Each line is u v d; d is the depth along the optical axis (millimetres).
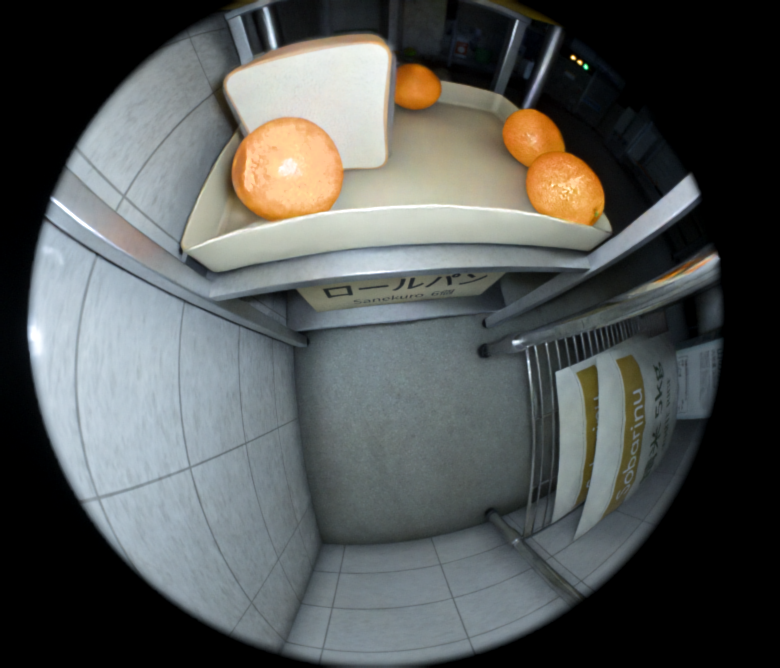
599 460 137
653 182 566
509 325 448
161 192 102
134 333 90
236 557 101
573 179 101
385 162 166
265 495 210
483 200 168
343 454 386
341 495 362
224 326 213
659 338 170
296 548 218
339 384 422
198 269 143
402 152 184
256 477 207
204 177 156
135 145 54
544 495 335
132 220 79
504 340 328
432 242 152
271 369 324
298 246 139
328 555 281
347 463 381
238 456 188
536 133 129
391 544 320
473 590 138
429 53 912
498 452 379
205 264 134
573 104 889
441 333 445
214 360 188
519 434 386
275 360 344
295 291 382
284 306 411
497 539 256
